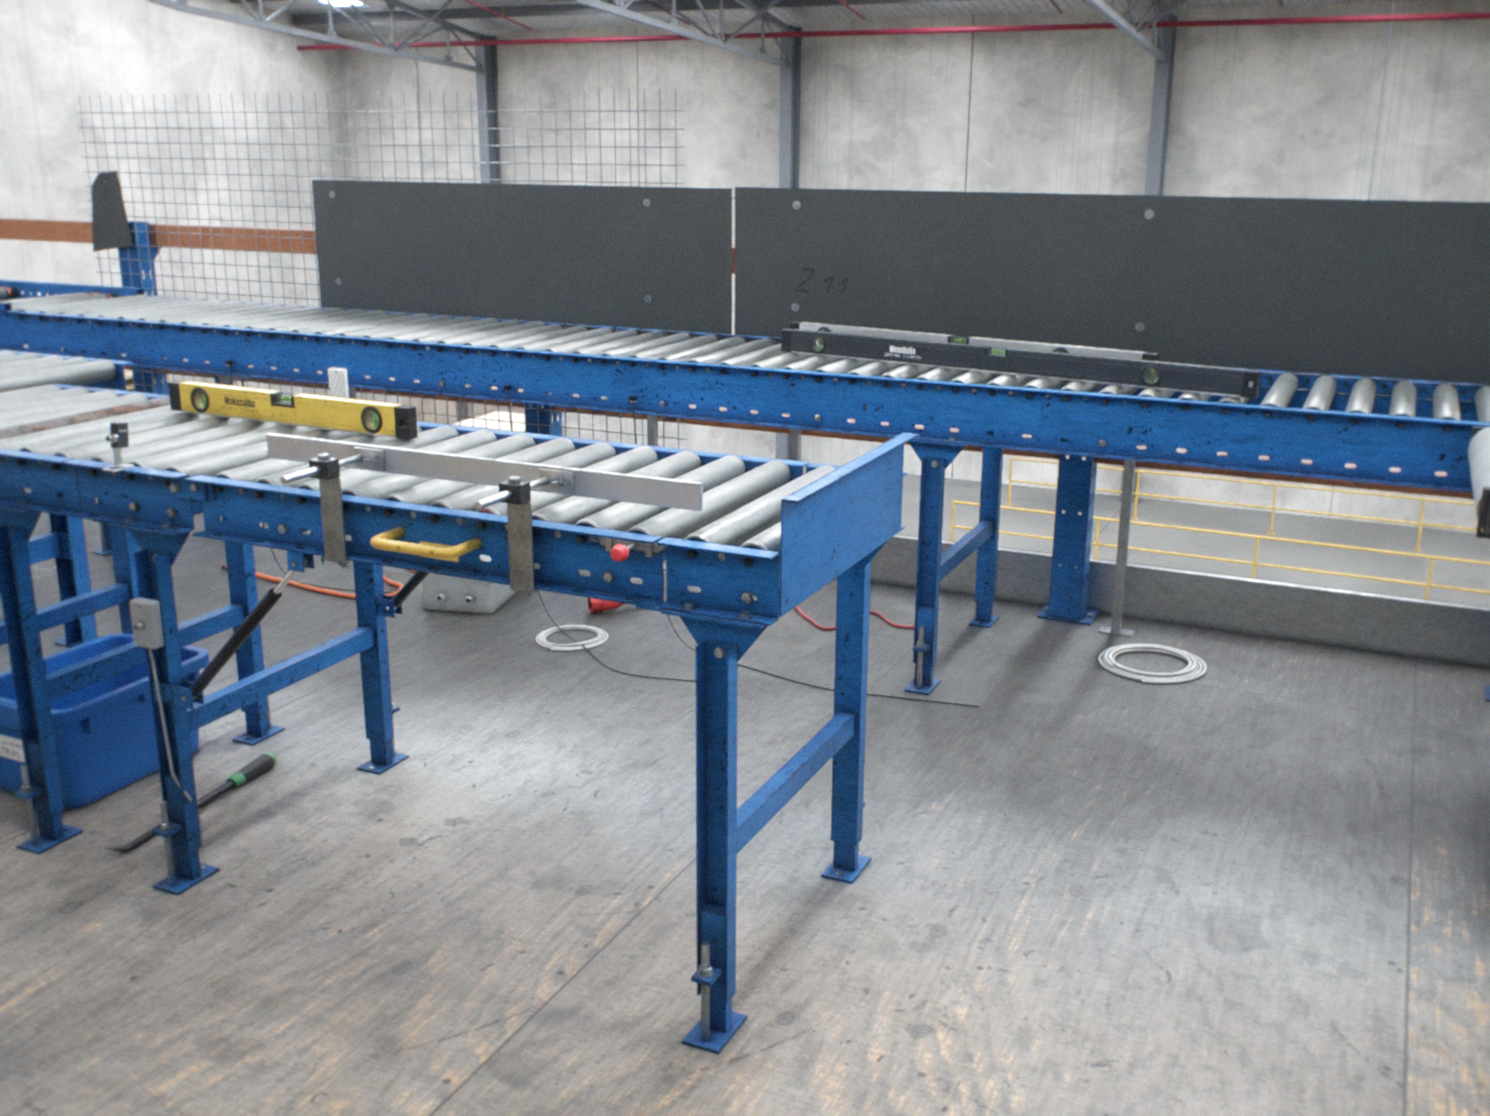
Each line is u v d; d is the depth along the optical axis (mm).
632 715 3266
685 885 2519
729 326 4076
